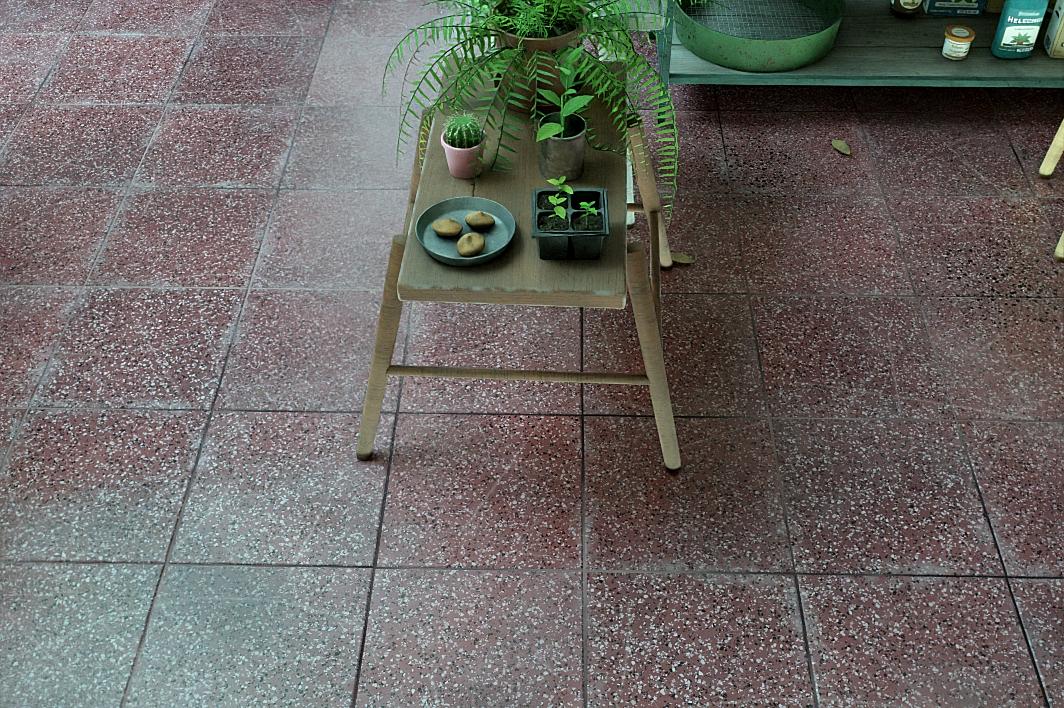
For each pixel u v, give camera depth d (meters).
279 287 2.097
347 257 2.157
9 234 2.206
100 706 1.504
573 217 1.524
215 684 1.526
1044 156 2.390
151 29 2.767
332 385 1.919
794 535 1.699
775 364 1.954
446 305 2.061
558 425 1.855
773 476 1.779
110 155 2.393
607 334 2.007
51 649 1.564
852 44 2.480
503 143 1.722
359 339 1.998
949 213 2.252
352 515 1.726
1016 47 2.412
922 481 1.772
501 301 1.501
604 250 1.542
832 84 2.388
